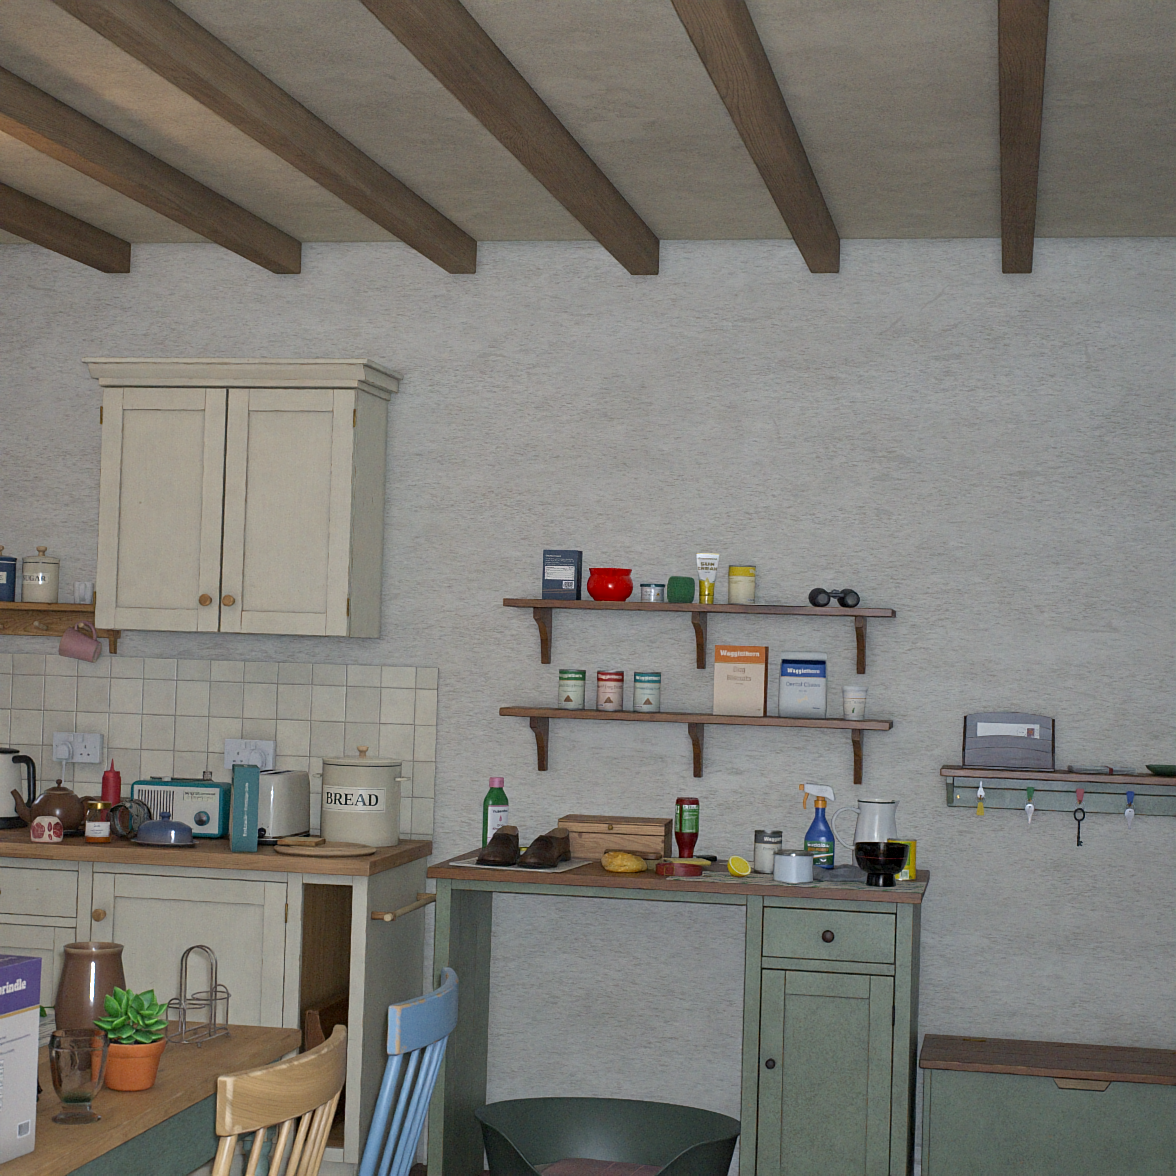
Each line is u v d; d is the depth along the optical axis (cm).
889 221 567.0
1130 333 577.3
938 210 551.0
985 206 544.3
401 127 479.2
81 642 623.2
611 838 574.6
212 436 594.0
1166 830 571.4
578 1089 599.9
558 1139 589.0
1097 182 512.9
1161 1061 549.8
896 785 585.6
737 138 479.8
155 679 627.1
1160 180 508.7
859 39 399.2
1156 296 576.3
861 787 587.4
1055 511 579.7
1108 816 574.4
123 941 566.7
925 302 588.2
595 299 606.2
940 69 418.0
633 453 602.6
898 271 589.9
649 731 599.3
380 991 567.5
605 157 502.6
